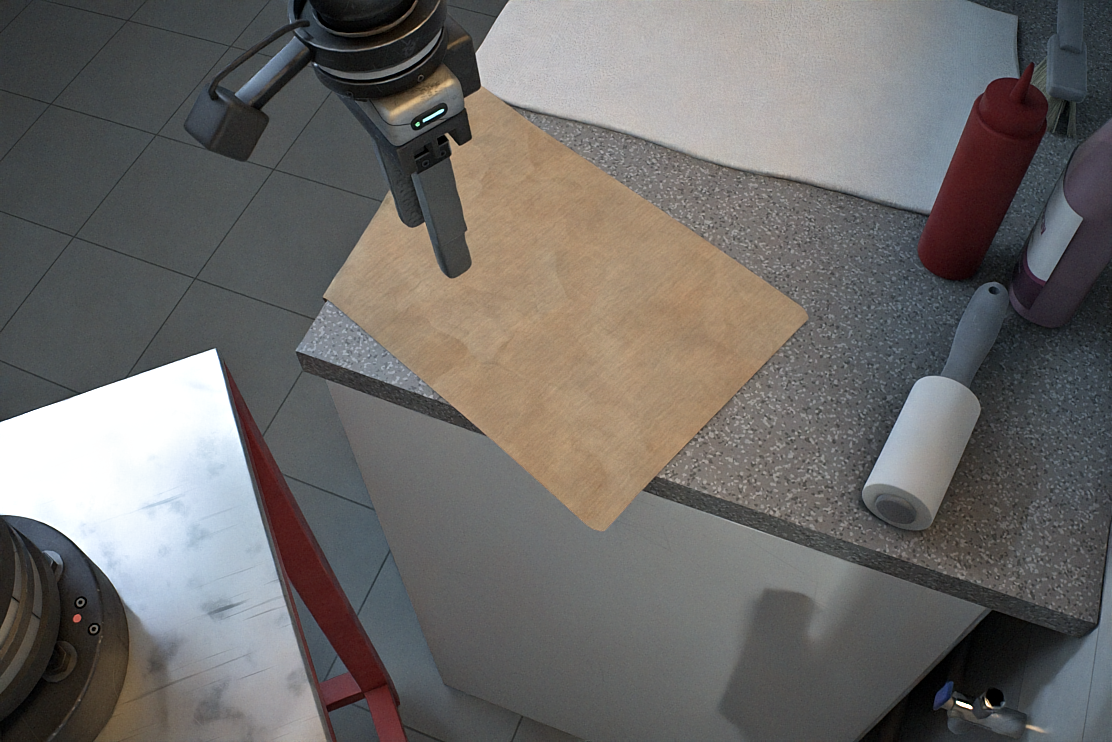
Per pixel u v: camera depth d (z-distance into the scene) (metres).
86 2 2.430
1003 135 0.712
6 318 1.918
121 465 0.726
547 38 0.995
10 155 2.151
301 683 0.644
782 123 0.935
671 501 0.773
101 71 2.291
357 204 2.069
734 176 0.905
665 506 0.783
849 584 0.776
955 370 0.757
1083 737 0.644
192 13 2.397
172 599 0.673
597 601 1.007
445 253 0.568
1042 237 0.765
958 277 0.840
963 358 0.763
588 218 0.876
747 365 0.798
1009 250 0.864
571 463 0.754
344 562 1.662
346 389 0.827
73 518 0.703
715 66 0.975
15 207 2.070
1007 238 0.871
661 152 0.920
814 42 0.996
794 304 0.829
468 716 1.531
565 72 0.969
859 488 0.744
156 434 0.740
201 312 1.926
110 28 2.373
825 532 0.725
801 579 0.799
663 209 0.884
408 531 1.047
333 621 1.179
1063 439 0.765
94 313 1.924
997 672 0.893
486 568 1.049
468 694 1.549
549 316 0.822
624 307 0.827
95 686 0.604
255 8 2.403
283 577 0.714
